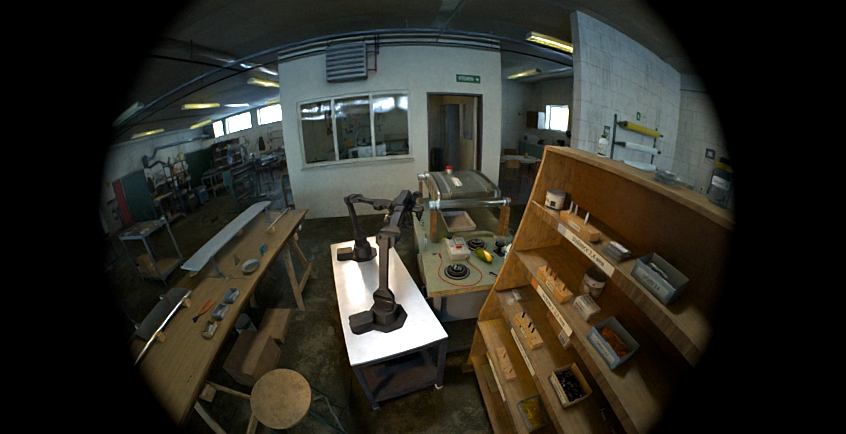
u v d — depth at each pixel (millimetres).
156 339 597
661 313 299
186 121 5852
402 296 1270
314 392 1229
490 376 1210
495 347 1050
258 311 1899
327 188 3823
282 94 3045
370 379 1196
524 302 1030
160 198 3455
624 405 292
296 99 3124
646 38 1425
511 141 8004
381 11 2199
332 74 2726
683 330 229
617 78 1908
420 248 1547
